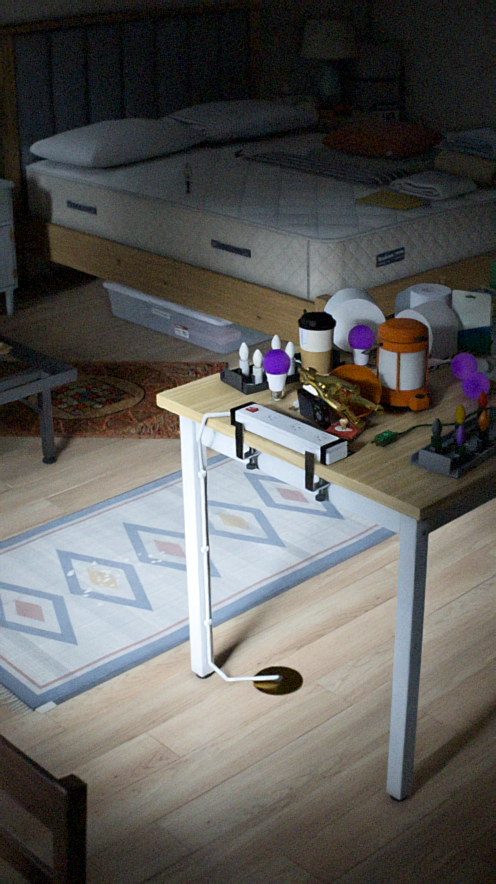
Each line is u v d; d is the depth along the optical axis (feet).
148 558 11.437
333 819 8.133
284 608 10.646
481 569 11.183
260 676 9.693
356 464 7.674
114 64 19.284
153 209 16.402
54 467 13.293
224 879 7.606
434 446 7.652
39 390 12.347
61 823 4.330
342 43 21.403
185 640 10.194
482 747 8.805
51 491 12.766
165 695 9.493
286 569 11.226
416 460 7.676
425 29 22.335
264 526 11.988
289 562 11.340
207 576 9.294
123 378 15.631
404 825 8.051
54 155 18.036
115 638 10.209
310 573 11.167
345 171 17.334
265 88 21.968
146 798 8.355
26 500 12.582
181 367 15.978
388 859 7.746
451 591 10.845
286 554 11.474
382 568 11.243
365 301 9.304
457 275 15.886
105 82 19.277
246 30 20.974
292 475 8.134
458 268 15.858
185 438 8.861
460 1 21.527
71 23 18.453
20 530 11.991
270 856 7.804
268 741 8.946
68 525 12.049
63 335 17.215
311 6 22.126
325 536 11.789
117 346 16.758
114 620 10.465
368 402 8.166
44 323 17.711
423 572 7.551
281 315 14.938
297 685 9.574
